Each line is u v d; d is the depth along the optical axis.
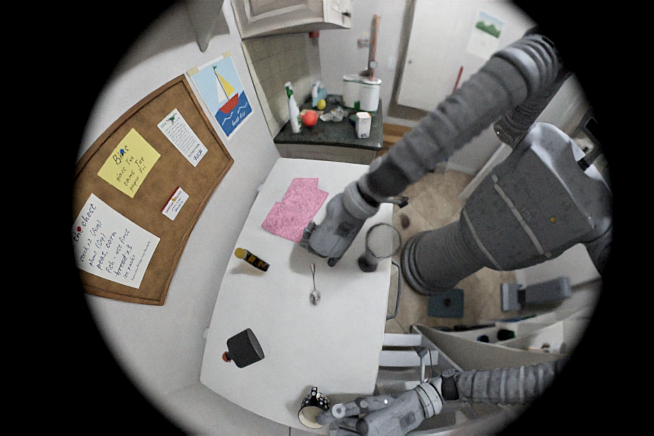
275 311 0.416
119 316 0.117
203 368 0.280
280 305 0.427
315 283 0.466
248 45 0.368
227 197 0.536
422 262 1.030
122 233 0.159
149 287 0.217
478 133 0.168
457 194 1.694
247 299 0.429
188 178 0.340
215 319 0.381
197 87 0.276
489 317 0.966
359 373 0.322
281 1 0.230
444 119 0.175
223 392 0.249
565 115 0.489
